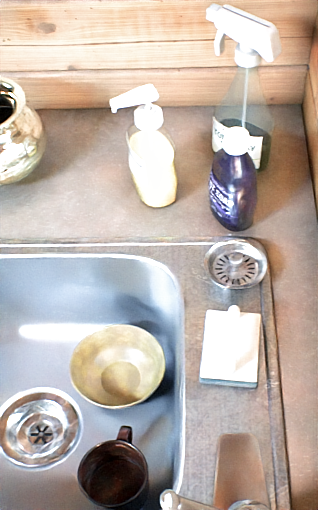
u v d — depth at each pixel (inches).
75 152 41.42
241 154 33.44
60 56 40.27
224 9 32.82
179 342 33.76
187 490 29.46
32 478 37.27
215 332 32.89
